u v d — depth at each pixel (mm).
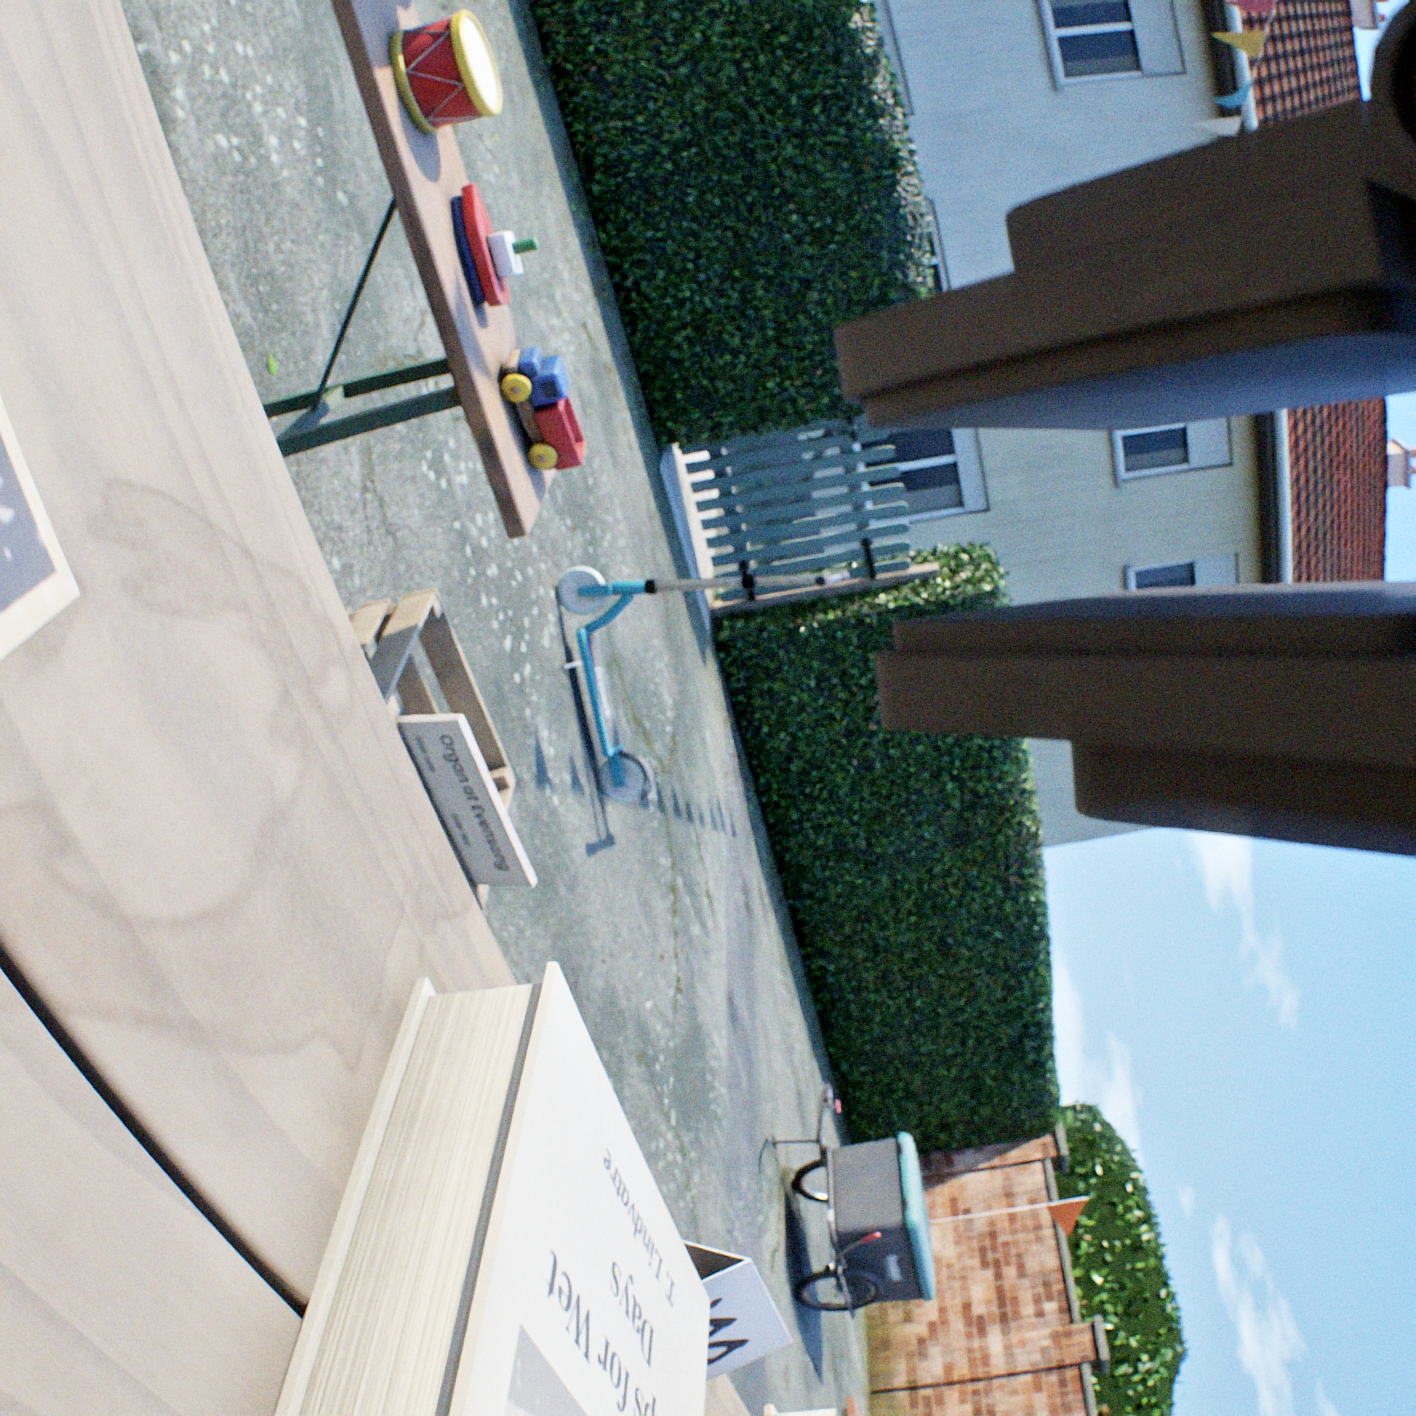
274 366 1893
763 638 6535
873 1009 8119
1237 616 56
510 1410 188
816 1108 7239
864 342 73
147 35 1531
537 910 2784
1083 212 66
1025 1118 8772
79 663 175
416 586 2410
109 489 189
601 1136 278
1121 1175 9017
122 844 178
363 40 1151
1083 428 89
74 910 162
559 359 1505
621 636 4287
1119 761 73
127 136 201
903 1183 5106
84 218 186
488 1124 236
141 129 207
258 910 216
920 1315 7829
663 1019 3788
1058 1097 8734
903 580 6608
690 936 4469
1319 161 52
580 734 3478
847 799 7104
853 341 74
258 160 1908
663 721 4760
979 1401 7108
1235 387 67
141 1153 164
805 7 4688
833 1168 5301
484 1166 226
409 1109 245
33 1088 144
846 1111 8792
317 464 2023
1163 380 63
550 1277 224
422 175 1291
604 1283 255
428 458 2606
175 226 219
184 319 220
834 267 5391
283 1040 214
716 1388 468
